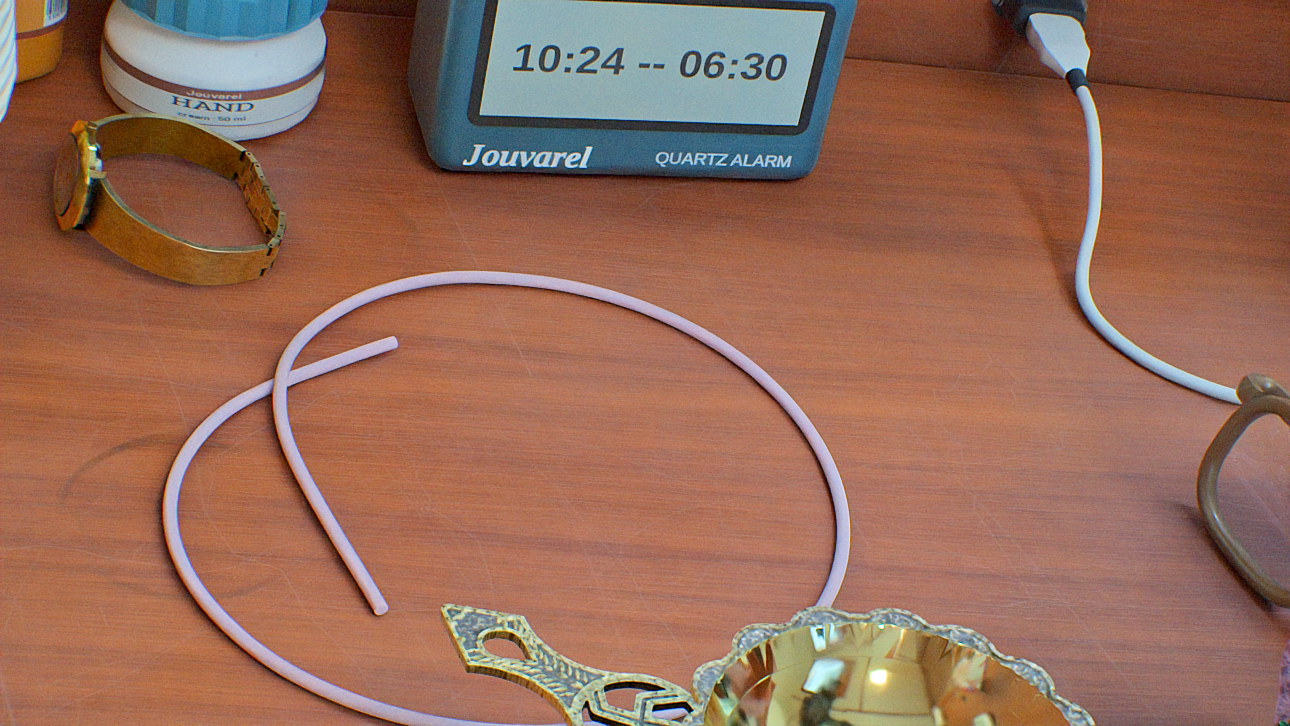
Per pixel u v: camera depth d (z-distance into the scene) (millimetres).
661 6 725
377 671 588
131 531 610
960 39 848
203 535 614
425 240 723
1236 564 667
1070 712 518
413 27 813
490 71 726
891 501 668
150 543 608
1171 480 695
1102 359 734
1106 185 809
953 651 529
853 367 711
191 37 727
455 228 730
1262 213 812
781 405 692
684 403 685
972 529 664
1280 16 857
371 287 702
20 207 704
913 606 637
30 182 713
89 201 687
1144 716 620
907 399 703
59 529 607
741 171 765
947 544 658
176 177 727
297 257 707
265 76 735
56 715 560
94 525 610
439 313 698
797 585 636
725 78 744
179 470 625
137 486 623
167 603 594
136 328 671
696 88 744
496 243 728
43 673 570
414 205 736
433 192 743
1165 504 686
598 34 726
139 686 572
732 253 744
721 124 753
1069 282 762
